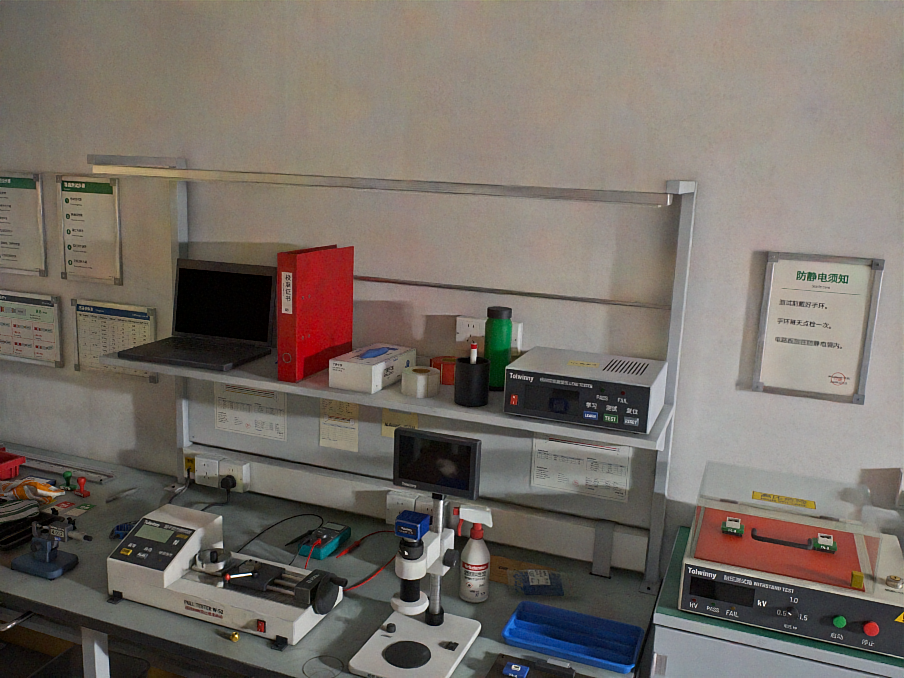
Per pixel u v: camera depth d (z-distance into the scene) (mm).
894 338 1821
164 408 2603
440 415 1865
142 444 2662
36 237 2659
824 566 1615
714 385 1978
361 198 2229
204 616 1805
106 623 1797
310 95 2230
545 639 1774
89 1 2436
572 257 2049
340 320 2189
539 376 1769
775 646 1570
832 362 1866
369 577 2039
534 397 1780
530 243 2081
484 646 1766
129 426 2669
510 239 2098
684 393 2008
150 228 2500
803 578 1564
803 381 1896
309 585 1795
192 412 2522
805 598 1549
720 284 1933
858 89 1762
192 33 2329
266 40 2249
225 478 2407
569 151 2006
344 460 2354
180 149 2411
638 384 1699
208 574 1893
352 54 2165
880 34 1730
